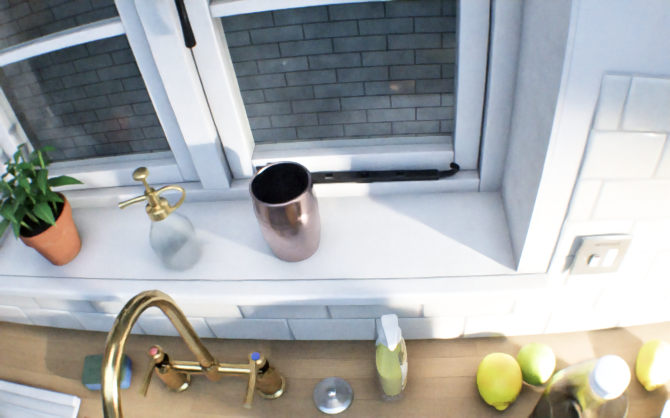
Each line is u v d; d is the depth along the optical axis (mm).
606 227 623
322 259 782
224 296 759
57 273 831
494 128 733
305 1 633
